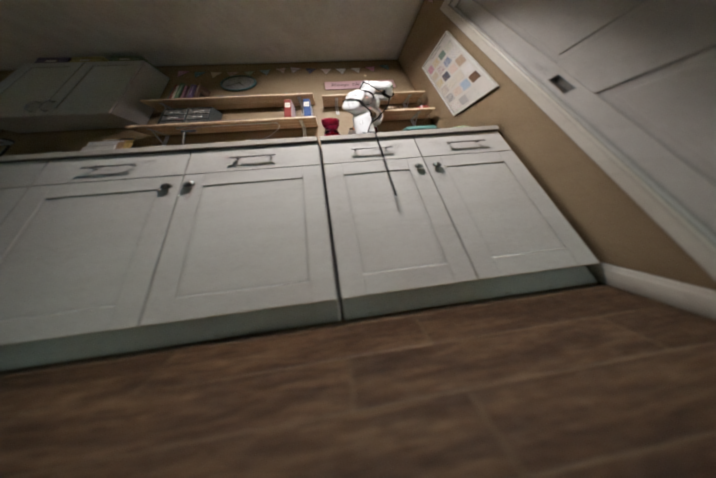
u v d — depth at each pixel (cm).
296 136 170.5
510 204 89.8
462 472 30.1
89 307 64.6
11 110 141.4
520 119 102.0
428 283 71.2
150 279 68.8
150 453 36.0
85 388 51.1
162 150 95.8
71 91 154.4
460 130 110.1
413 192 91.3
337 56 227.5
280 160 97.4
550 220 85.6
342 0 162.9
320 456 33.4
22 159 90.4
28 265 70.3
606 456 30.4
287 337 63.3
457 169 99.1
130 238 76.3
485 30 116.8
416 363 49.6
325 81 213.8
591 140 74.9
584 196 80.7
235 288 68.8
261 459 33.7
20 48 180.2
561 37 82.0
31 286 67.0
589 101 76.4
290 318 69.1
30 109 141.7
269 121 155.5
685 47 55.0
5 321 61.5
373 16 180.2
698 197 56.6
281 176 92.6
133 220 80.0
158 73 193.2
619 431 33.1
